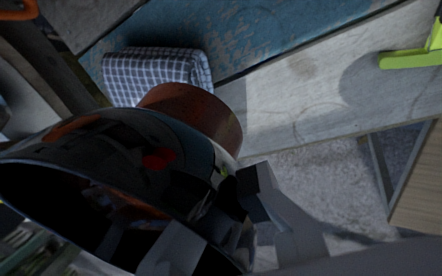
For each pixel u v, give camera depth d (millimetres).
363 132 417
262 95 352
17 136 487
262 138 396
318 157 1280
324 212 1490
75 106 483
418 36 255
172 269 77
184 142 93
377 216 1373
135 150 80
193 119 131
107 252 163
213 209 84
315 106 336
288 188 1476
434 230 546
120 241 170
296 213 73
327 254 60
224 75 354
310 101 334
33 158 73
